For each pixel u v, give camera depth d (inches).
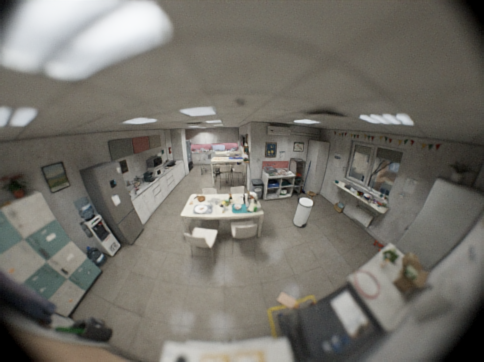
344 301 14.84
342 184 99.50
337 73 12.85
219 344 13.37
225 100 41.80
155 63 11.83
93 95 12.30
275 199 145.06
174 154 211.39
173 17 5.10
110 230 54.40
